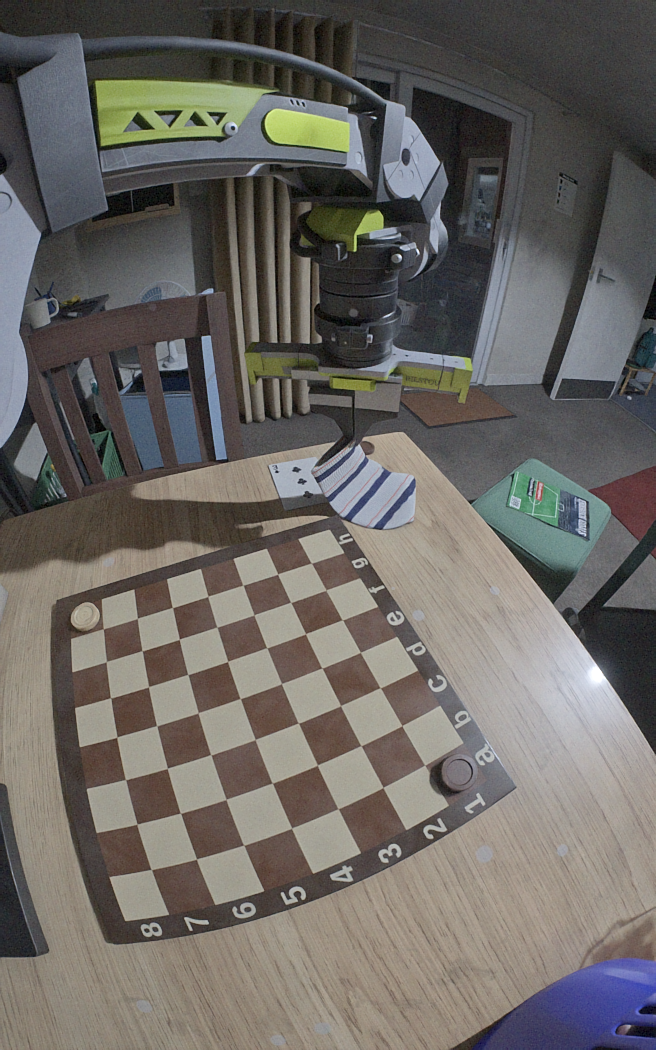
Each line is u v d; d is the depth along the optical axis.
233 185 1.097
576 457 1.939
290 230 1.414
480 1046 0.068
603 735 0.234
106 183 0.095
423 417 2.093
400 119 0.118
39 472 1.074
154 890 0.151
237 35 0.575
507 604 0.327
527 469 1.194
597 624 0.938
